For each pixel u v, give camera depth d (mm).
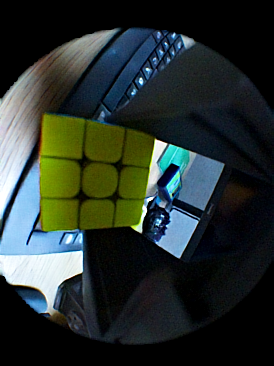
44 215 63
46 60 86
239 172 318
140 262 73
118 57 122
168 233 552
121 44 117
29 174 105
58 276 192
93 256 65
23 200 108
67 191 64
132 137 69
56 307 204
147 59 147
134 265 69
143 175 77
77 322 168
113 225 79
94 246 70
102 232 82
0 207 103
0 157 91
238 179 314
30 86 88
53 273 182
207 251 296
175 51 175
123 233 88
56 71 97
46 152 56
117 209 77
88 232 77
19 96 85
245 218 284
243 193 301
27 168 105
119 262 68
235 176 319
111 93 129
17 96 84
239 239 277
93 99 122
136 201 80
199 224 323
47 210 62
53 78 98
